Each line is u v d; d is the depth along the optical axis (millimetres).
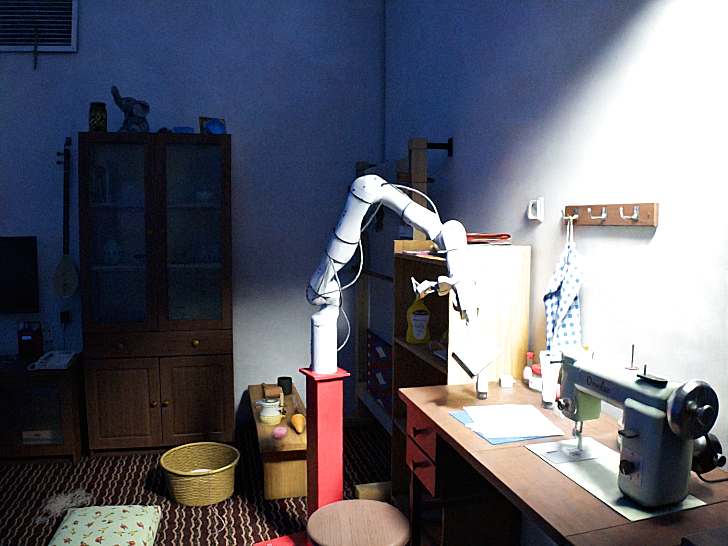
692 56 1220
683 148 1264
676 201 1293
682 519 936
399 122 3328
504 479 1129
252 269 3487
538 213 1872
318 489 2028
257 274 3496
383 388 3068
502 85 2111
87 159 2862
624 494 1025
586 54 1608
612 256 1527
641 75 1389
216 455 2810
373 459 3081
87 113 3188
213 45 3335
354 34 3537
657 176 1352
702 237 1218
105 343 2948
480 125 2302
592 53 1580
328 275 1949
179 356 3051
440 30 2686
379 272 3176
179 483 2492
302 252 3554
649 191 1381
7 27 3036
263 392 3182
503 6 2078
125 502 2519
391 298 2966
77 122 3178
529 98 1928
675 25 1264
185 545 2185
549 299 1710
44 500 2486
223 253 3068
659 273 1353
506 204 2107
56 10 3097
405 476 2520
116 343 2962
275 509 2509
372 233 3275
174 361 3042
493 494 1850
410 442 1708
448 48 2599
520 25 1965
